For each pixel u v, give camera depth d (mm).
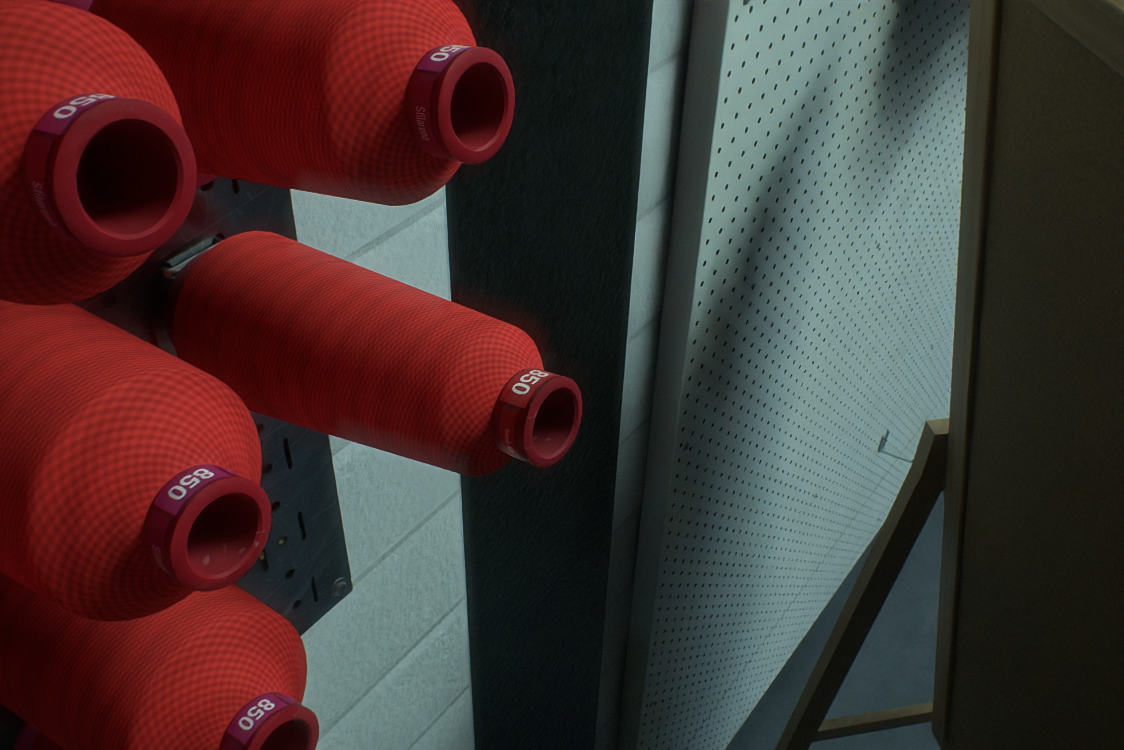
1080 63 708
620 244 760
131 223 219
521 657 923
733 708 1616
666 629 1154
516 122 599
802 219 971
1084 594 931
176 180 218
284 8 290
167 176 219
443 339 341
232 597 360
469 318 350
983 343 996
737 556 1270
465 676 846
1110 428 805
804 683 1901
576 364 780
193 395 286
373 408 349
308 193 491
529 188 636
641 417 924
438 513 711
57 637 351
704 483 1054
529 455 333
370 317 355
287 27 287
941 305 1648
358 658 701
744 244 881
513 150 607
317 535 570
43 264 218
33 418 270
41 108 205
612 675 1156
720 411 1004
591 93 649
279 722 336
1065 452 891
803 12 789
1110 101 686
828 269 1098
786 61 800
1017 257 878
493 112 299
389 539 670
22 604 362
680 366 884
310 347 361
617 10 635
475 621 819
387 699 756
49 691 349
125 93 219
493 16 545
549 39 592
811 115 885
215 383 295
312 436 532
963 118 1294
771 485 1263
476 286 633
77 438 265
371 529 649
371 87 281
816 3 801
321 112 281
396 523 669
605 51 642
